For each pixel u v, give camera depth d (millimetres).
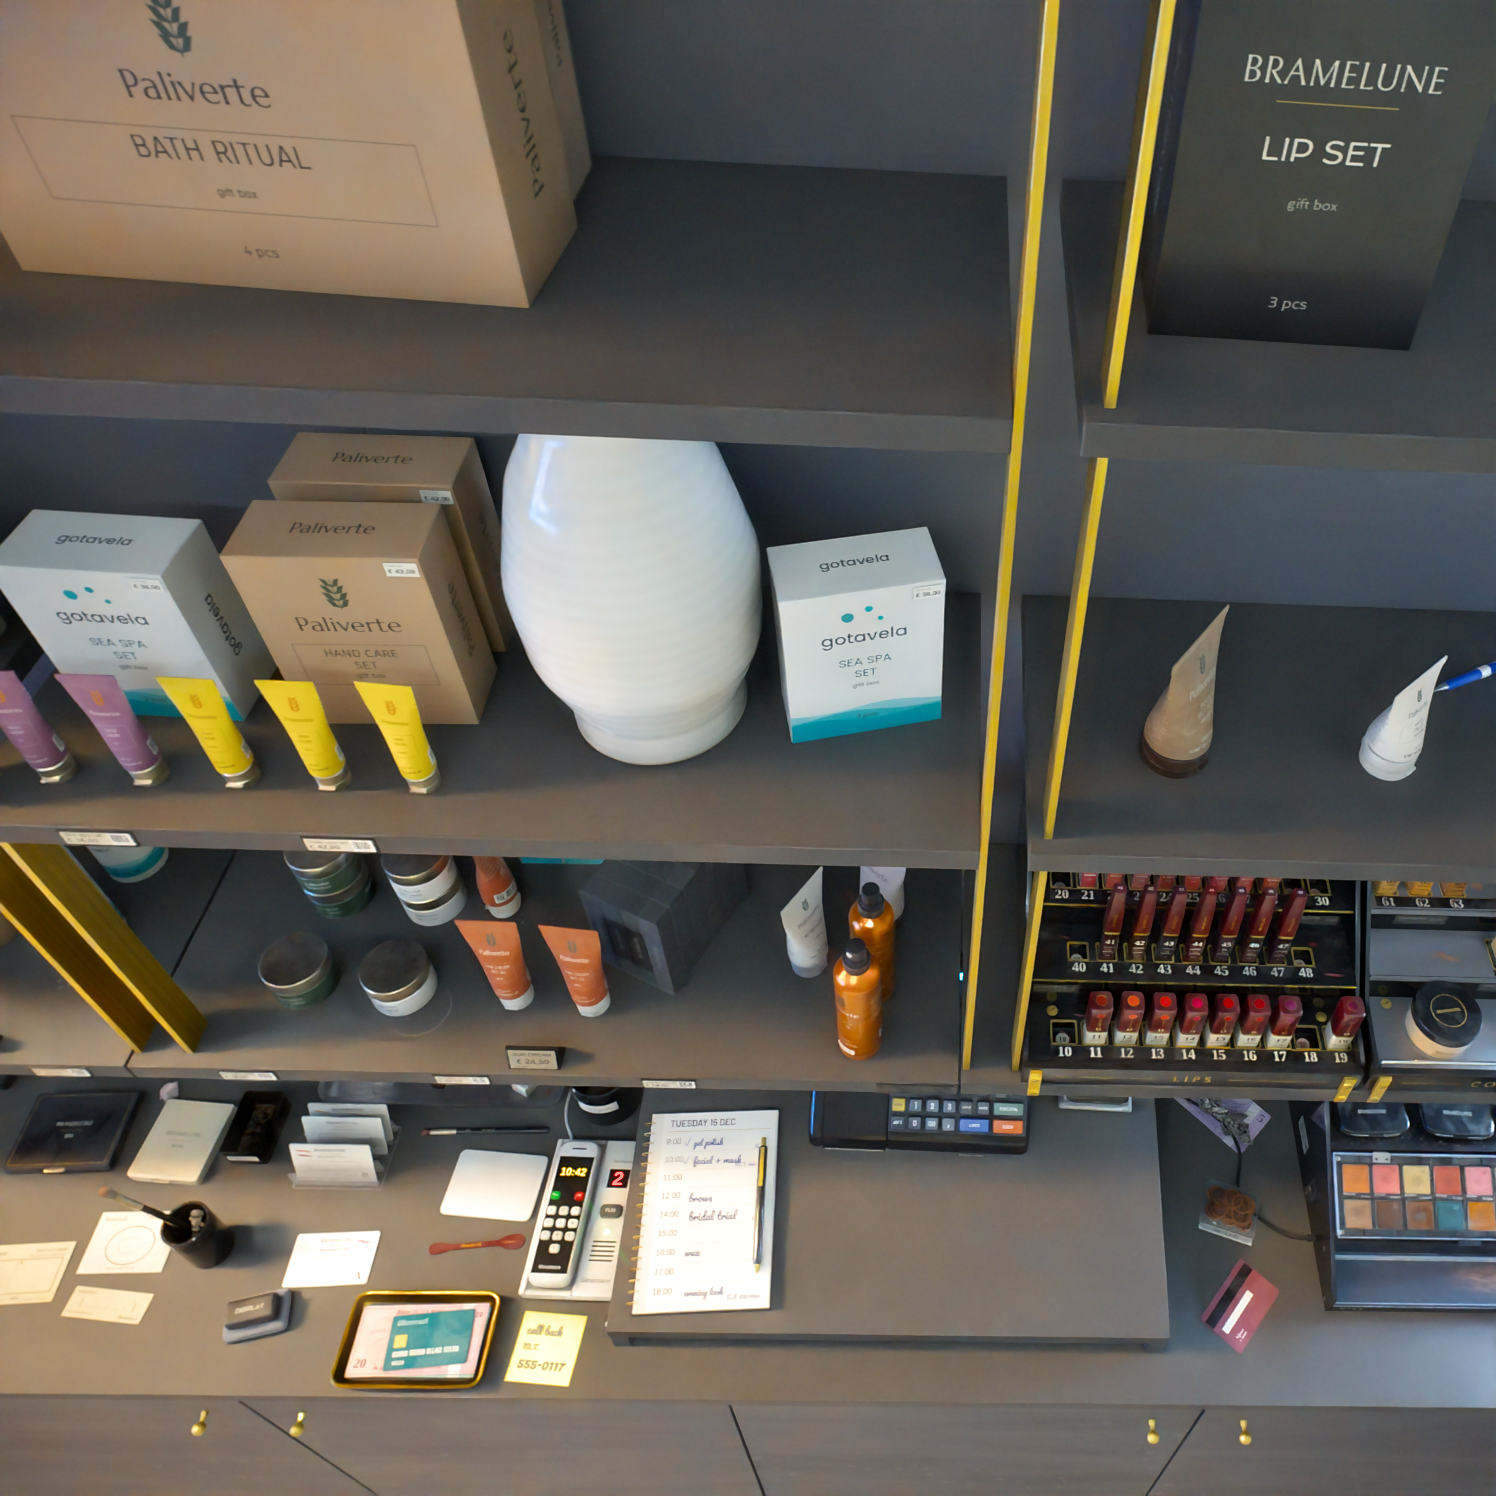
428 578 854
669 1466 1525
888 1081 1164
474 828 888
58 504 1017
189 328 644
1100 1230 1367
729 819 906
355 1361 1293
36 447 976
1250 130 608
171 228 651
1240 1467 1541
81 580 843
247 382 613
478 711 954
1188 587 1089
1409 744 937
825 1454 1482
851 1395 1307
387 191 630
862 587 866
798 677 908
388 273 664
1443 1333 1381
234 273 668
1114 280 615
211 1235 1331
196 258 663
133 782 900
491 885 1214
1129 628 1069
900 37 758
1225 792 949
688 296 692
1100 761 963
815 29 755
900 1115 1374
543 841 885
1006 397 640
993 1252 1349
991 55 766
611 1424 1375
